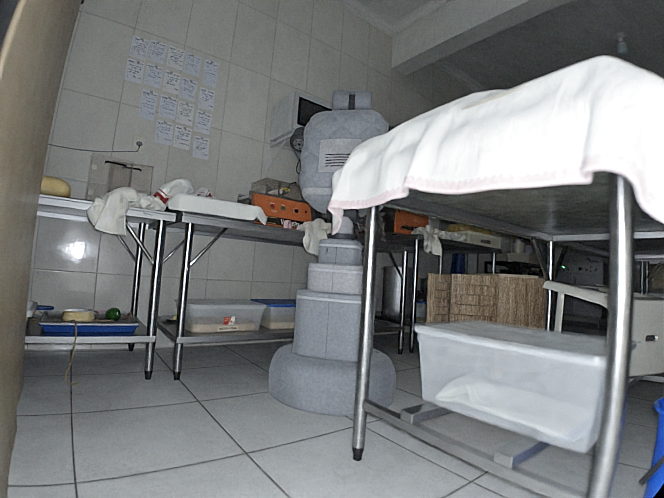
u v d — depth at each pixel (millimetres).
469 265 4410
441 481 901
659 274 3396
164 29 2204
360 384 1013
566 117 551
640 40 3034
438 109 927
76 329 1387
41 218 1798
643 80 456
